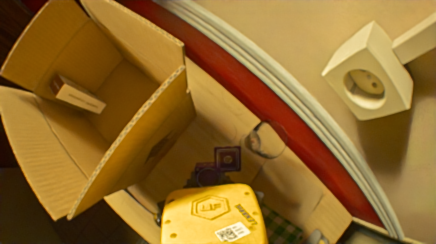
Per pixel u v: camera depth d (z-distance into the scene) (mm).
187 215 157
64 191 158
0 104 128
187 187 238
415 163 121
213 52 360
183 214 159
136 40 197
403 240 207
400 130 126
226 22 242
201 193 193
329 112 228
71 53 267
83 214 1099
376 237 779
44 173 148
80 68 317
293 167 417
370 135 180
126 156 179
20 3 395
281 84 259
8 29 421
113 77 424
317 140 319
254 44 240
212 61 403
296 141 406
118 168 181
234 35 242
